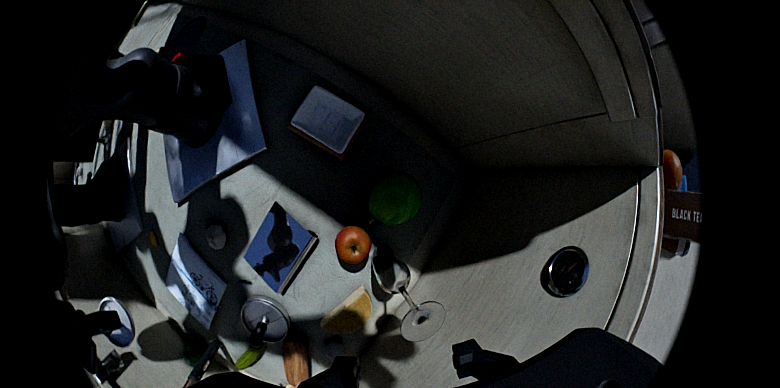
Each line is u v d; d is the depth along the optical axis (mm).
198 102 217
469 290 274
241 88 301
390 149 386
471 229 353
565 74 98
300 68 337
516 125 217
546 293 151
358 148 374
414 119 392
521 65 135
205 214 318
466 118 289
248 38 302
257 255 341
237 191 332
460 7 121
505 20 103
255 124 316
